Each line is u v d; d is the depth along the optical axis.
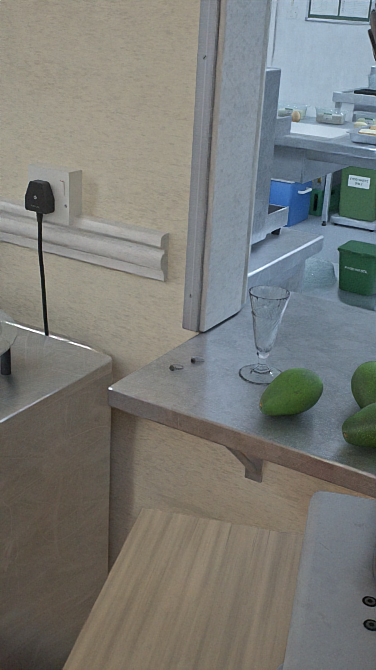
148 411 1.081
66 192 1.319
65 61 1.284
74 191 1.328
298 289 1.991
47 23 1.280
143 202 1.288
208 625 0.659
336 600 0.433
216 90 1.161
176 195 1.253
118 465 1.492
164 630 0.651
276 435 1.007
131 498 1.500
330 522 0.498
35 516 1.233
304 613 0.424
